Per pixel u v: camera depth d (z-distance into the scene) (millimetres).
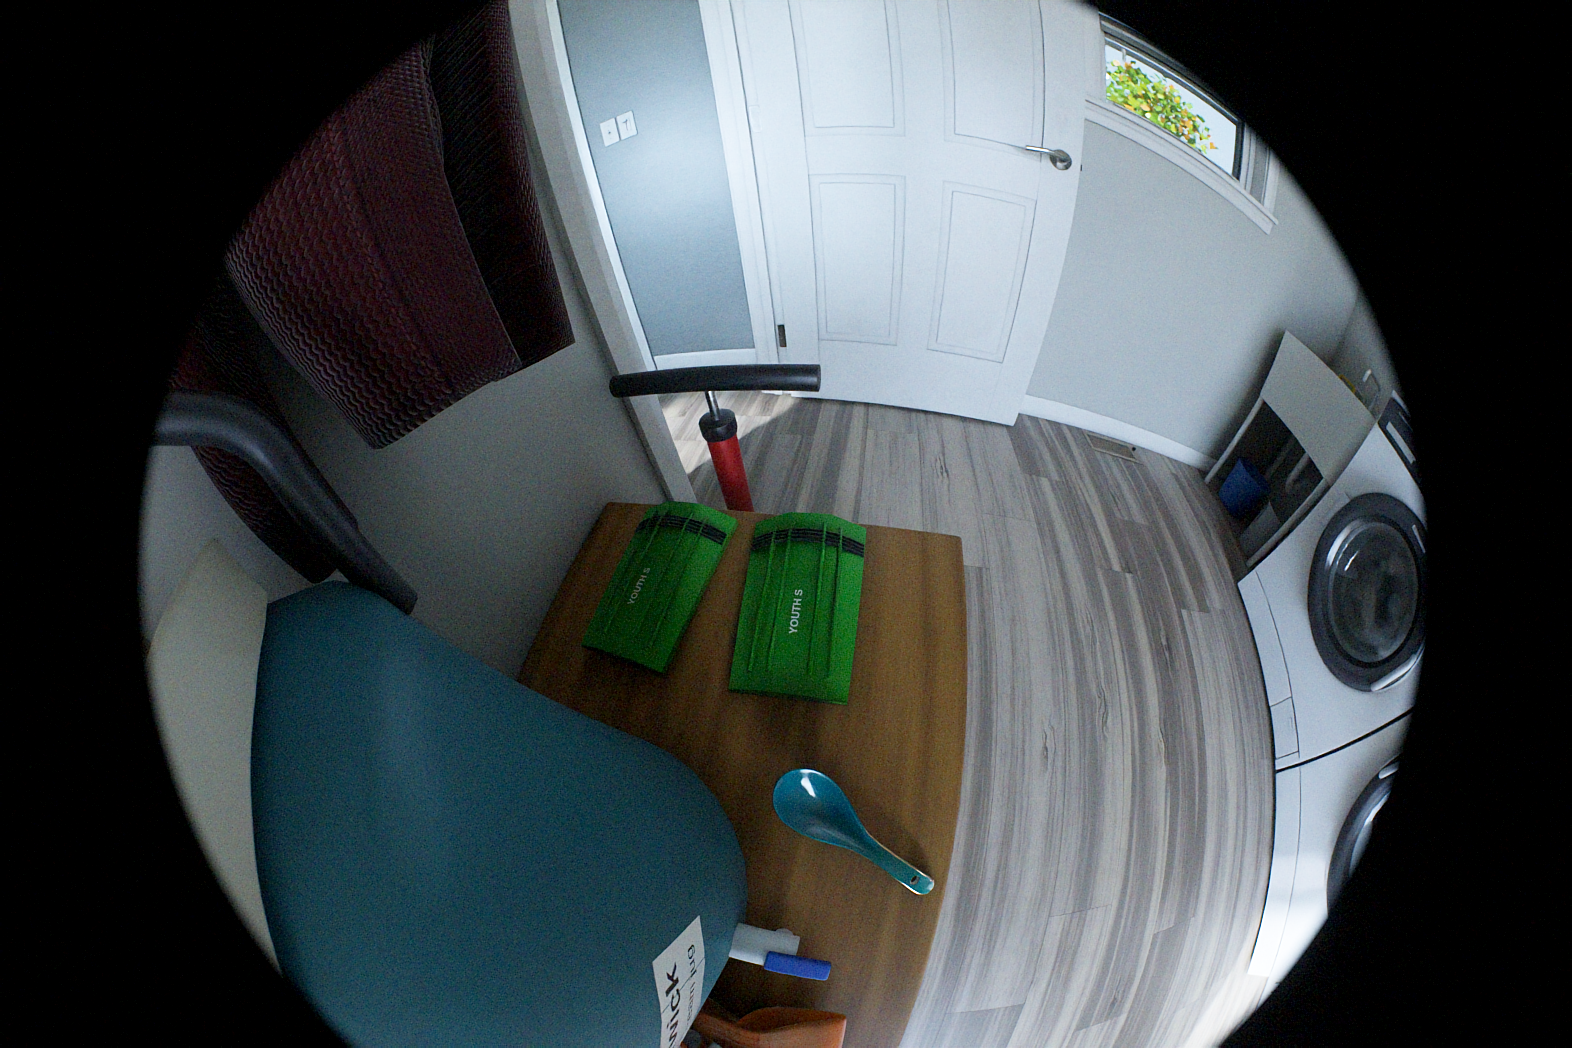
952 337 943
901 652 284
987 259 694
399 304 58
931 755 236
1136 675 616
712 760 251
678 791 168
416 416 91
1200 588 692
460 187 70
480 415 225
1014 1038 216
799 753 249
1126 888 355
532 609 322
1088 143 294
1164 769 475
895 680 272
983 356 962
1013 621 749
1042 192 457
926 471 1037
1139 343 753
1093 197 440
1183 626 647
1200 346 604
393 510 164
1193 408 806
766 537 335
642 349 1513
